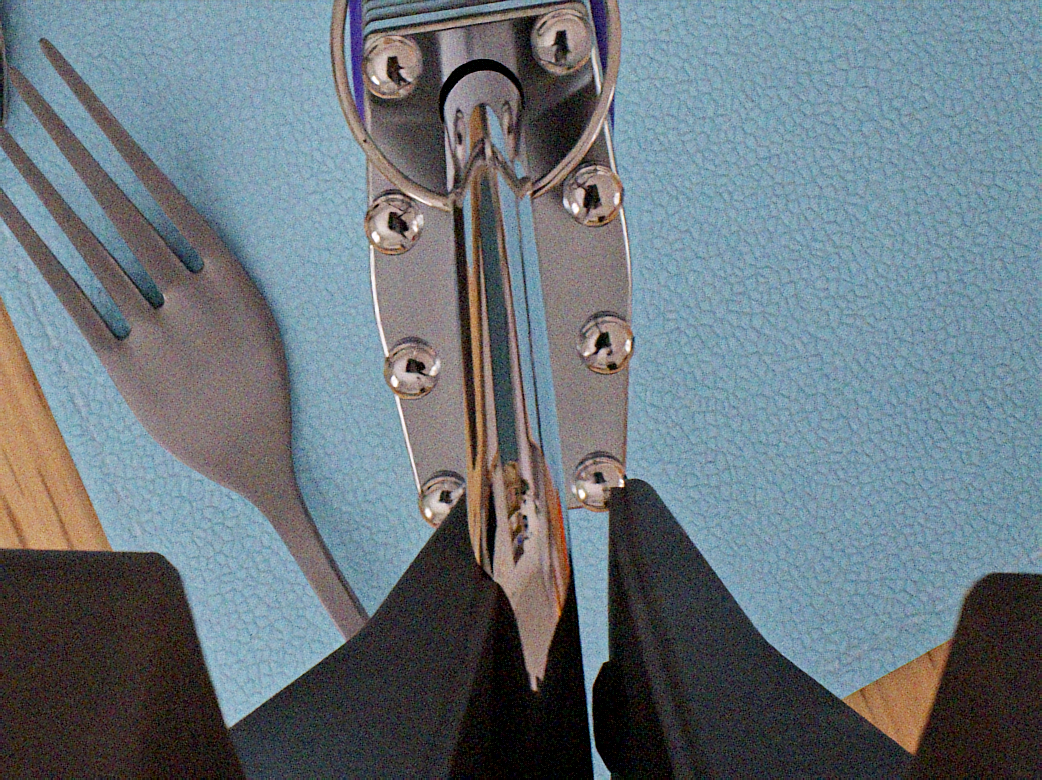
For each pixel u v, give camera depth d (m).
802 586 0.274
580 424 0.179
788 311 0.271
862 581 0.273
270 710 0.104
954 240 0.268
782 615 0.275
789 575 0.274
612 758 0.136
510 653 0.125
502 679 0.125
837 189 0.268
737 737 0.099
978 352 0.269
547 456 0.131
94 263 0.272
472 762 0.112
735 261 0.271
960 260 0.268
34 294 0.281
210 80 0.276
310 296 0.277
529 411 0.134
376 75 0.164
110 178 0.267
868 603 0.273
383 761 0.097
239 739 0.100
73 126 0.278
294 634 0.282
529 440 0.132
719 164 0.270
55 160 0.279
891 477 0.271
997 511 0.270
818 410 0.272
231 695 0.284
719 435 0.273
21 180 0.280
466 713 0.106
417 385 0.176
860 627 0.274
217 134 0.276
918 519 0.272
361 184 0.275
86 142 0.279
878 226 0.268
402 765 0.096
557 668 0.125
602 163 0.168
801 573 0.274
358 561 0.280
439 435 0.180
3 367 0.285
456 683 0.109
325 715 0.103
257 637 0.283
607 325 0.173
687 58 0.269
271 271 0.278
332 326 0.277
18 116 0.279
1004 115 0.265
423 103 0.167
